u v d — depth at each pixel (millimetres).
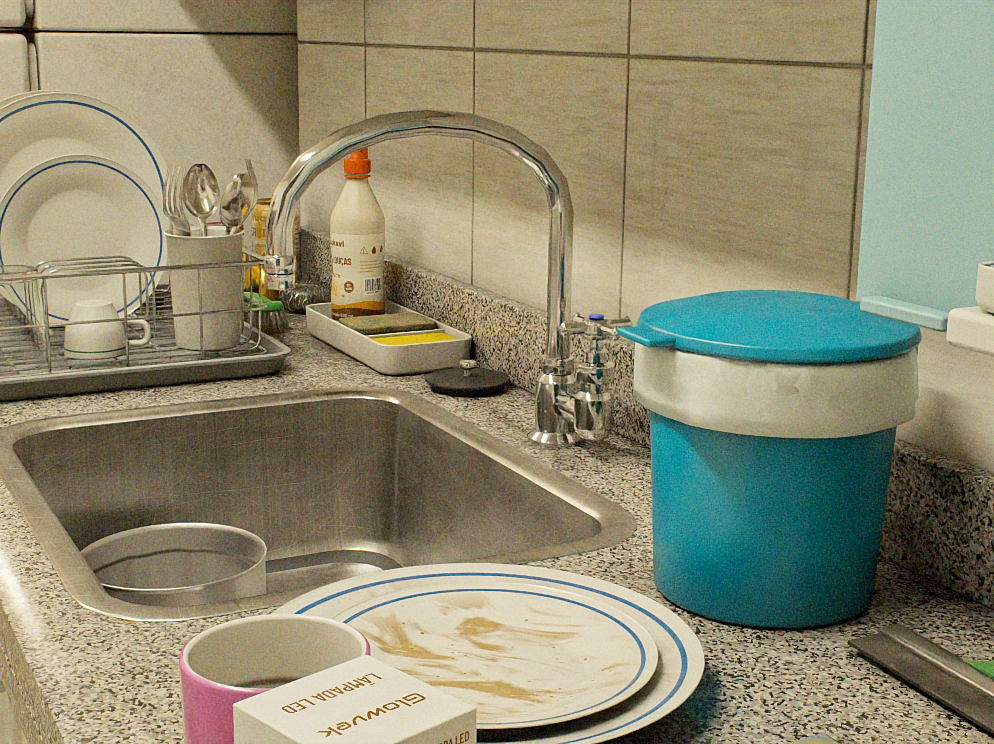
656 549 925
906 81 731
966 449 947
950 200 711
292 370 1519
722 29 1138
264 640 649
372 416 1427
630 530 1043
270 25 2025
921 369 977
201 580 1327
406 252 1731
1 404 1369
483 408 1378
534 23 1404
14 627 866
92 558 1262
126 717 755
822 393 826
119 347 1473
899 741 741
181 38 1973
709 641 859
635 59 1253
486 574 906
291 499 1417
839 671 821
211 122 2016
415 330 1587
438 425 1329
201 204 1554
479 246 1556
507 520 1212
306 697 524
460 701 522
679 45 1192
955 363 949
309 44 1957
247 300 1731
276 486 1408
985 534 911
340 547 1443
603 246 1329
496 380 1440
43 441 1296
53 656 827
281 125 2063
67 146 1653
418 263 1703
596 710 718
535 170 1205
